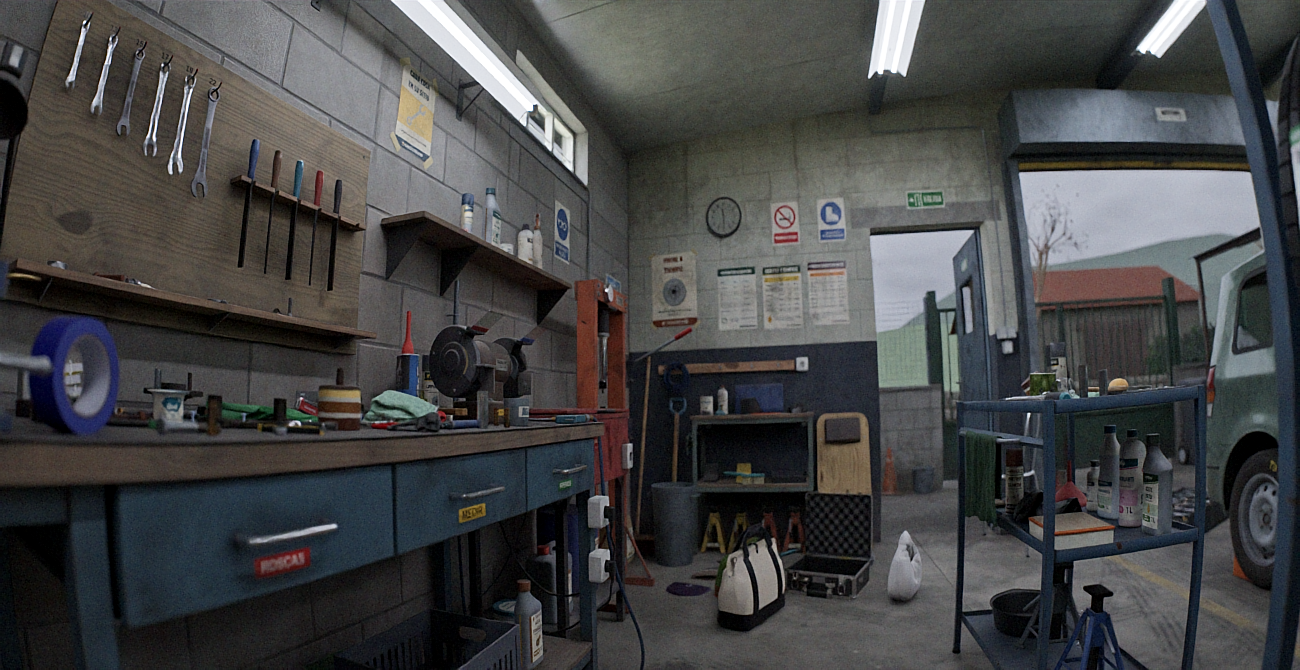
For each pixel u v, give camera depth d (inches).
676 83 145.02
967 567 114.71
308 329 54.58
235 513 22.97
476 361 61.89
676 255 174.32
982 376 156.57
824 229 161.94
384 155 71.36
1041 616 44.21
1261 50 107.78
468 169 92.04
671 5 114.41
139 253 37.13
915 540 144.91
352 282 64.22
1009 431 140.16
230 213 46.91
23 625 23.60
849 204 160.64
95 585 15.63
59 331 16.02
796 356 160.60
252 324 49.51
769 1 114.69
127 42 34.23
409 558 72.29
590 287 114.07
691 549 139.94
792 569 117.82
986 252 148.48
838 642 85.11
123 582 16.61
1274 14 90.29
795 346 160.99
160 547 18.66
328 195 60.33
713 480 153.58
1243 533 67.28
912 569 101.88
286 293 54.07
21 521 12.95
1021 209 142.13
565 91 133.74
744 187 170.49
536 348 114.76
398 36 73.42
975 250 158.29
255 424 33.58
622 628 96.90
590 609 68.83
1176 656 52.87
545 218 121.20
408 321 58.01
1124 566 92.51
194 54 41.47
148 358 38.48
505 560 97.42
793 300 162.41
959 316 185.42
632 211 180.27
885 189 157.90
